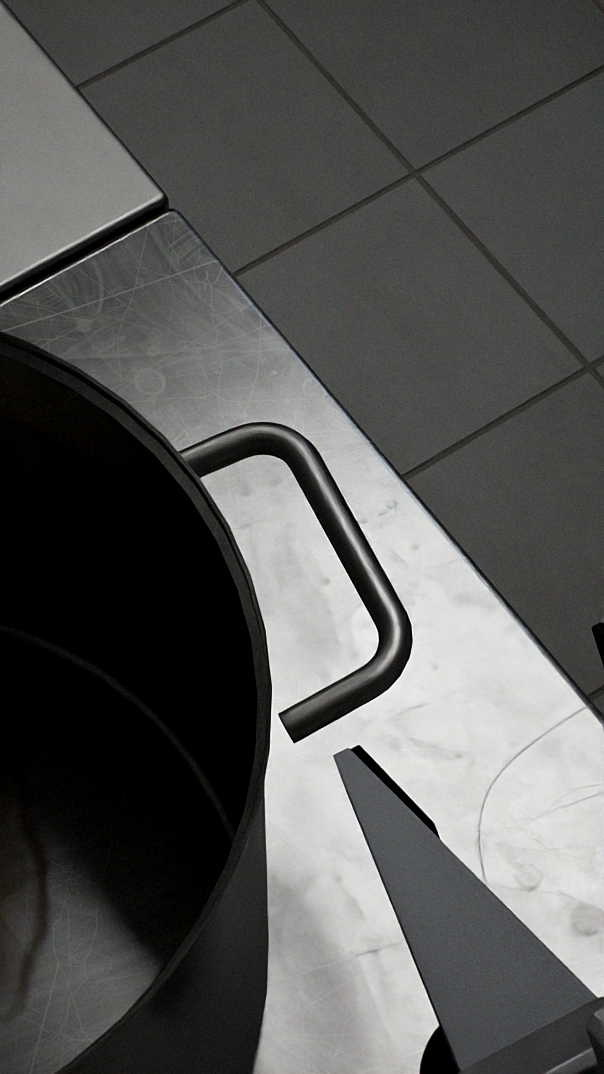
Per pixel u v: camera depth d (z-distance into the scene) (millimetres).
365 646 950
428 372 2071
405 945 897
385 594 803
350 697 792
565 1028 419
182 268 1026
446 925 456
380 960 895
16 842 912
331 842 915
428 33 2227
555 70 2209
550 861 911
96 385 808
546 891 906
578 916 902
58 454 848
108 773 924
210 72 2209
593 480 2025
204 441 834
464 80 2204
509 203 2146
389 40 2224
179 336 1012
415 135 2178
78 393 813
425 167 2165
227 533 784
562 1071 412
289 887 907
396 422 2050
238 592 780
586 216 2140
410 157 2168
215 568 803
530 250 2124
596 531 2005
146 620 890
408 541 970
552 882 908
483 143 2174
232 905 759
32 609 935
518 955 443
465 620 955
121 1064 737
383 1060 879
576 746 931
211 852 910
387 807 492
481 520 2009
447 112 2189
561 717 937
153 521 834
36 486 871
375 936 899
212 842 912
